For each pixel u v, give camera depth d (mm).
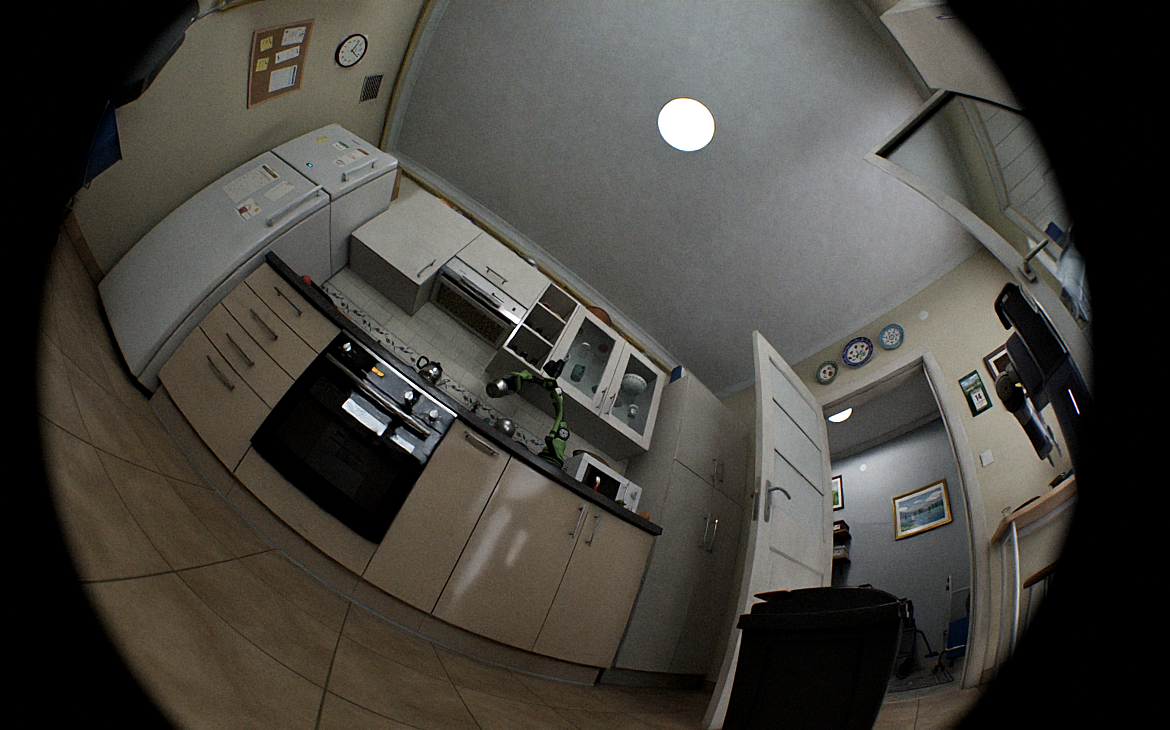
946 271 1213
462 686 588
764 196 1755
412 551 962
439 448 1184
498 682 736
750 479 2276
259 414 833
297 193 1090
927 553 1384
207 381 726
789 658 391
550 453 1583
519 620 1026
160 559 163
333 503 854
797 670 354
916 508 1775
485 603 1001
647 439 2126
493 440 1308
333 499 859
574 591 1192
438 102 1964
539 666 1006
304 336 1037
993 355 715
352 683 325
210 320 788
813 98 1107
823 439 1782
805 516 1311
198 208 730
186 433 641
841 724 176
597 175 2131
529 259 2416
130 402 368
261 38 471
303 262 1335
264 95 808
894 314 1667
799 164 1476
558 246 2720
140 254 483
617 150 1936
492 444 1308
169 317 586
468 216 2377
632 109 1675
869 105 909
